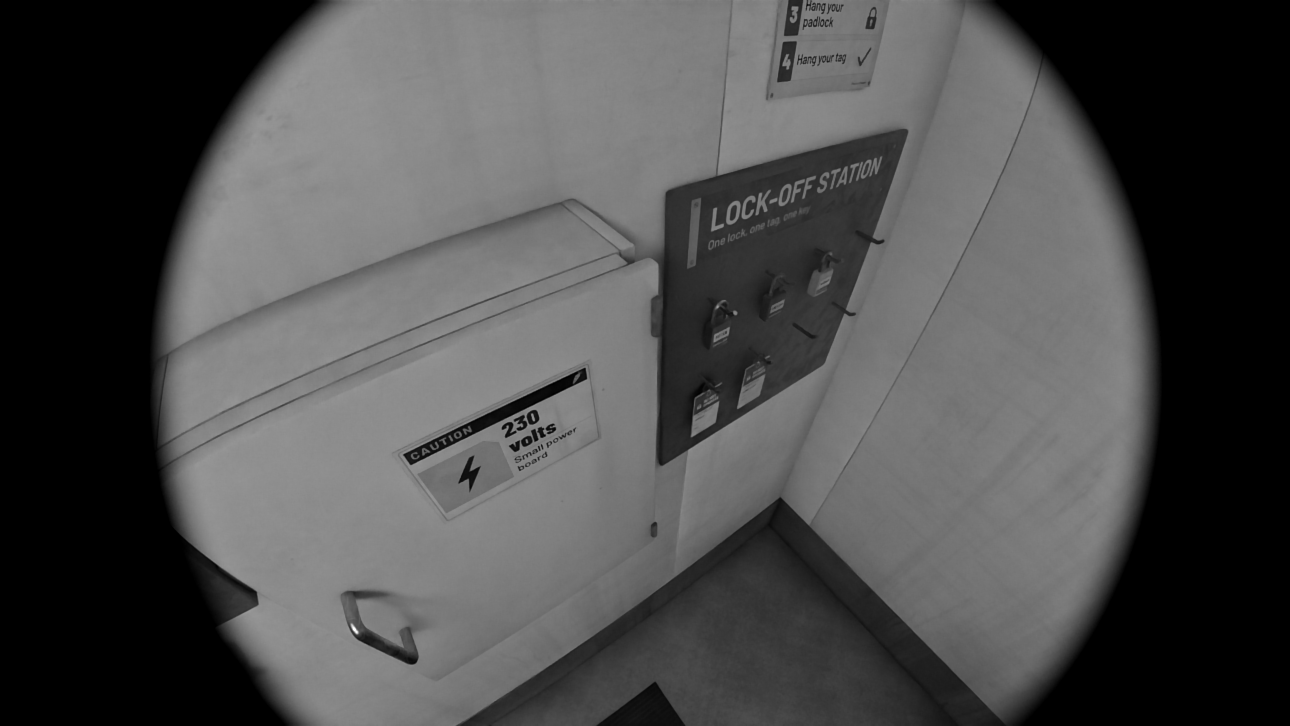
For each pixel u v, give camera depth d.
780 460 1.400
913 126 0.699
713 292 0.624
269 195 0.270
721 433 0.984
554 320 0.312
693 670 1.500
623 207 0.463
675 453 0.871
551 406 0.365
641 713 1.400
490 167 0.357
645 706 1.417
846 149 0.606
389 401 0.270
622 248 0.355
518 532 0.454
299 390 0.247
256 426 0.227
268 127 0.245
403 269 0.335
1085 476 0.738
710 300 0.619
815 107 0.537
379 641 0.352
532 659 1.174
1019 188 0.658
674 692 1.451
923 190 0.800
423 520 0.355
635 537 0.658
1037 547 0.879
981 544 1.011
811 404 1.244
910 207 0.838
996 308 0.778
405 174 0.320
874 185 0.709
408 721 0.956
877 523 1.309
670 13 0.360
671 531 1.185
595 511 0.528
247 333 0.283
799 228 0.656
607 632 1.431
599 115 0.385
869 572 1.438
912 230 0.855
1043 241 0.661
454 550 0.406
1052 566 0.858
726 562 1.774
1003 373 0.815
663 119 0.425
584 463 0.449
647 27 0.357
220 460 0.218
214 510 0.230
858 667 1.492
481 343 0.287
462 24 0.279
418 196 0.336
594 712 1.404
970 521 1.016
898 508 1.210
